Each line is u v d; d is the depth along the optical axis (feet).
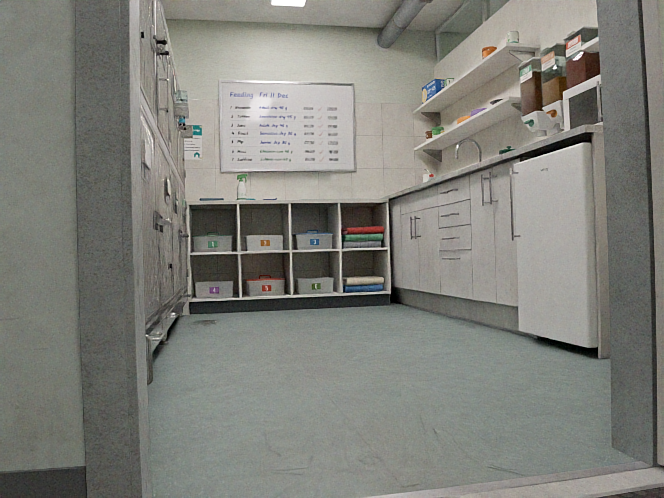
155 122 7.415
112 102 2.999
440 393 5.829
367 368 7.231
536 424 4.665
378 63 17.369
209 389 6.293
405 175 17.490
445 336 9.747
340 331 10.791
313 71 16.978
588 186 7.364
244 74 16.583
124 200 3.016
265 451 4.231
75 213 2.979
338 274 15.711
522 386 5.994
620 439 3.934
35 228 2.939
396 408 5.318
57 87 2.967
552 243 8.094
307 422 4.952
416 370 7.013
